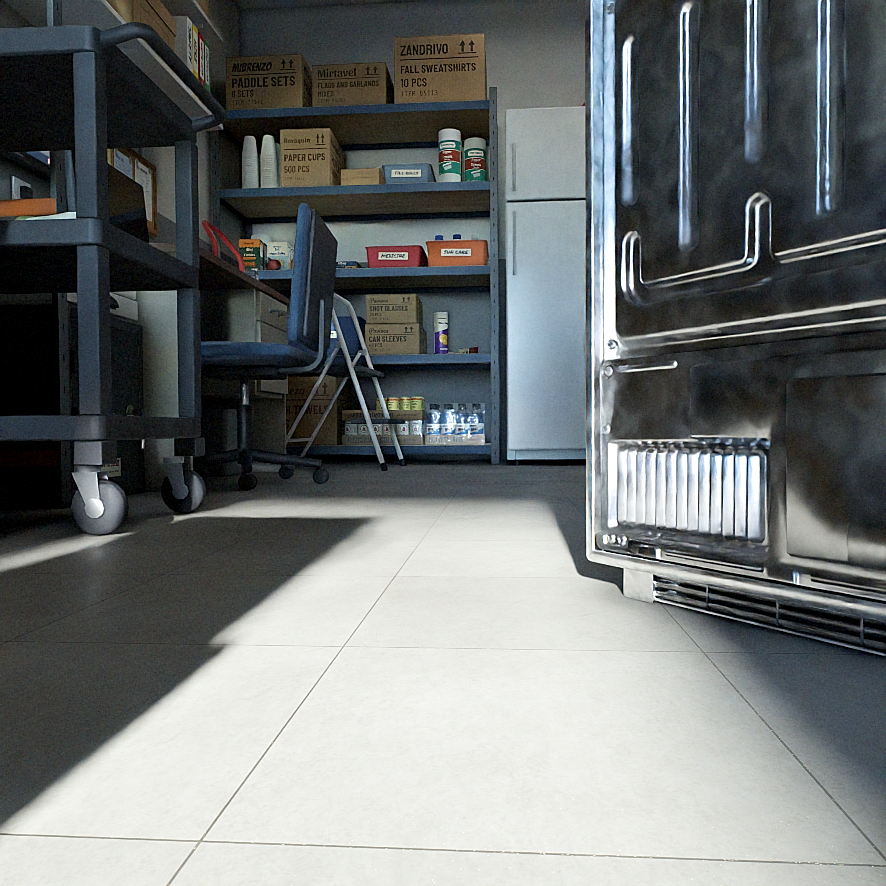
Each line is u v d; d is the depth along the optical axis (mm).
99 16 2333
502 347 4232
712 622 718
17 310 1843
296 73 3804
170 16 2746
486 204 4084
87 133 1285
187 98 2916
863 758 423
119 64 1361
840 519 596
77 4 2267
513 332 3560
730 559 691
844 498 593
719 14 696
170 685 552
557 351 3546
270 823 358
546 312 3546
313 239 2337
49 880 314
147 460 2265
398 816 364
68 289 1702
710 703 509
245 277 2683
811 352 633
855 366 592
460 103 3723
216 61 3944
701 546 728
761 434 663
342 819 361
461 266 3741
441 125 4000
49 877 316
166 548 1186
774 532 654
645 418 787
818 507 611
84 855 332
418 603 803
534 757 427
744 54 674
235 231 4210
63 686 551
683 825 354
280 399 3223
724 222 695
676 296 755
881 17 575
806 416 618
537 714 491
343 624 720
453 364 4243
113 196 2724
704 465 727
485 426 4249
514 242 3502
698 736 455
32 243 1296
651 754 430
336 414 3829
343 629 702
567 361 3544
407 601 813
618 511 821
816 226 621
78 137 1286
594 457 847
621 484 818
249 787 394
